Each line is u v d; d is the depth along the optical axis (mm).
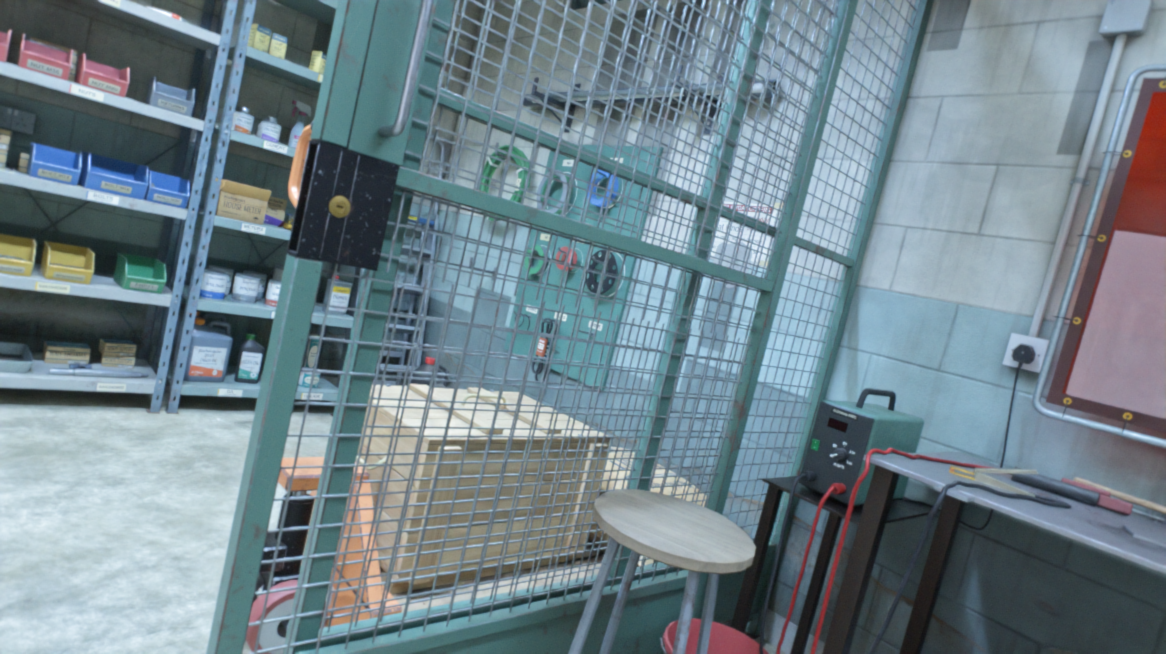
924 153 2021
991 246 1859
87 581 1668
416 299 4137
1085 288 1576
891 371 2015
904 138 2070
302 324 941
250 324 3531
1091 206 1578
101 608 1581
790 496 1632
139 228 3117
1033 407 1743
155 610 1620
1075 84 1760
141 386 2865
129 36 2939
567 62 3333
